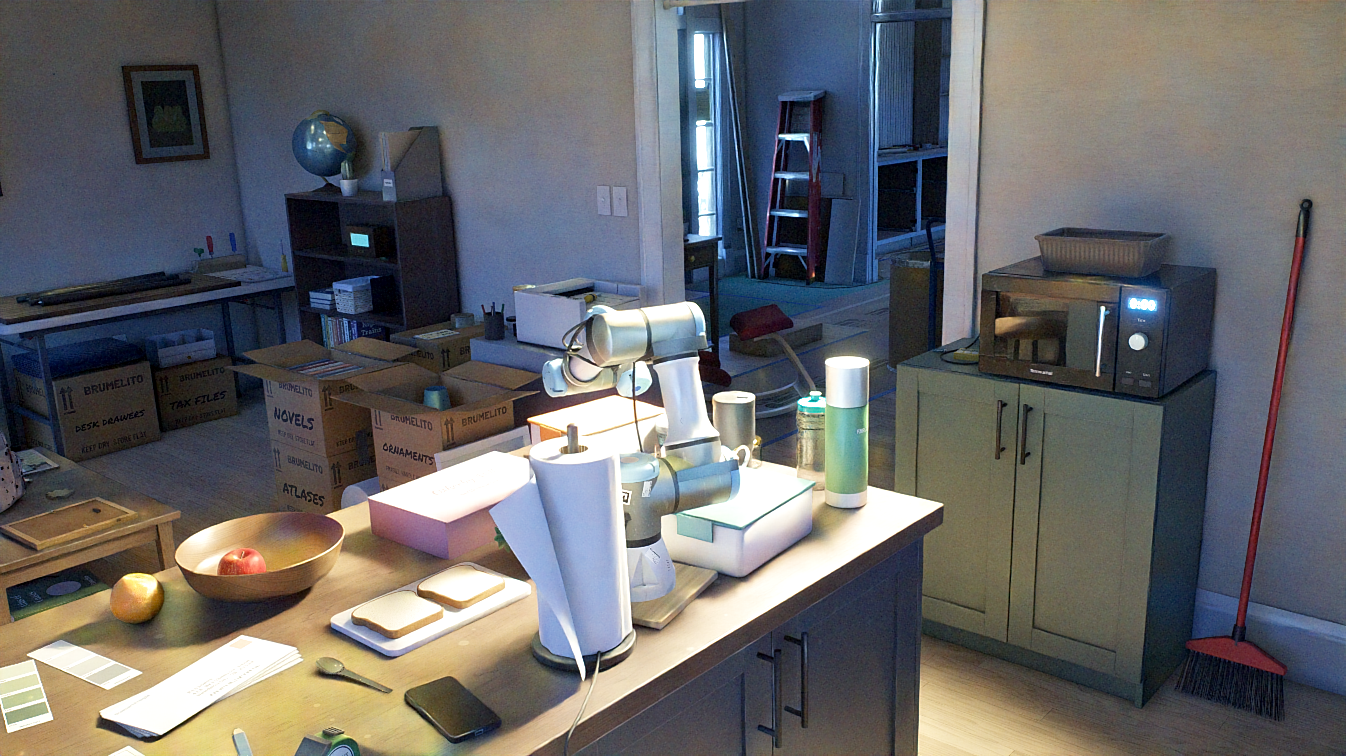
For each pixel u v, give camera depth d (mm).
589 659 1573
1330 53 2846
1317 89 2881
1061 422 3065
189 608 1801
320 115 5429
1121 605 3055
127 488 3806
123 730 1462
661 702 1633
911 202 11087
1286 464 3119
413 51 5203
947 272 3656
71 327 5213
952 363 3338
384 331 5701
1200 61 3045
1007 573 3262
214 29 6246
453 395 4310
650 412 2436
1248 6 2943
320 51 5680
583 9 4462
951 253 3634
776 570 1867
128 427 5652
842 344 7320
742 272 10075
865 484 2120
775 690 1786
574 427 1550
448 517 1950
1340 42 2827
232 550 1833
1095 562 3087
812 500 2165
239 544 1939
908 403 3358
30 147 5641
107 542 3472
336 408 4406
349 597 1821
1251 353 3117
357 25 5436
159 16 6016
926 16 8532
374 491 4317
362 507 2206
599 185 4608
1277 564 3190
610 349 1751
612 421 2382
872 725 2144
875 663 2118
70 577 3761
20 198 5641
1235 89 3004
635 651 1620
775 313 5810
